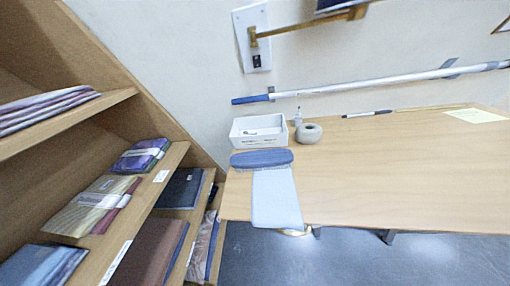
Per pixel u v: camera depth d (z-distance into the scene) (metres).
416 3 0.241
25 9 0.260
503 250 0.634
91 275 0.282
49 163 0.426
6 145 0.193
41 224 0.398
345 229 0.807
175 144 0.620
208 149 0.739
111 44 0.328
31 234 0.381
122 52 0.342
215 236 0.799
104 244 0.327
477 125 0.327
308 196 0.272
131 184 0.432
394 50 0.303
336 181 0.285
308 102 0.436
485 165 0.254
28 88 0.405
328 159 0.333
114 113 0.497
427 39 0.283
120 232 0.343
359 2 0.169
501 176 0.236
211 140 0.661
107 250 0.315
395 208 0.229
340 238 0.780
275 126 0.476
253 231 0.891
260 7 0.246
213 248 0.757
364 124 0.406
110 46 0.332
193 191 0.688
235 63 0.347
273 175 0.326
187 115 0.522
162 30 0.298
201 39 0.308
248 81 0.387
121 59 0.357
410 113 0.405
